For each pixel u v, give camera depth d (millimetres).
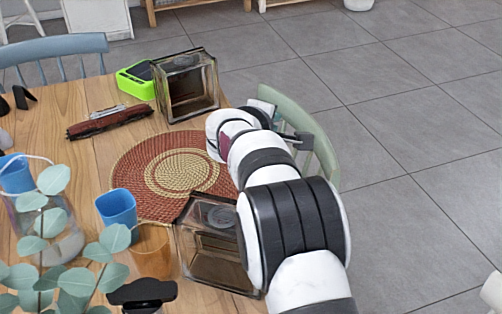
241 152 370
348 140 2302
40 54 1443
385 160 2181
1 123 1169
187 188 969
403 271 1704
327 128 2381
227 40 3164
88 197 962
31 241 354
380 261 1740
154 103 1227
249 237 283
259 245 285
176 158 1045
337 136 2328
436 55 2953
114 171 1014
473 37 3137
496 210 1927
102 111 1125
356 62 2901
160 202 939
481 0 3620
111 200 841
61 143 1103
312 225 281
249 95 2631
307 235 280
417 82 2708
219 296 777
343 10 3517
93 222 909
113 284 364
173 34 3249
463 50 2998
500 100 2550
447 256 1752
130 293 541
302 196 291
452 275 1687
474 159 2176
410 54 2969
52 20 3465
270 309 291
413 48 3031
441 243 1800
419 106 2519
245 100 2593
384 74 2784
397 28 3263
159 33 3265
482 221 1882
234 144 384
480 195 1995
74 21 2984
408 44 3075
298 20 3393
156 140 1095
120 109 1129
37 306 398
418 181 2068
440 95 2599
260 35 3214
